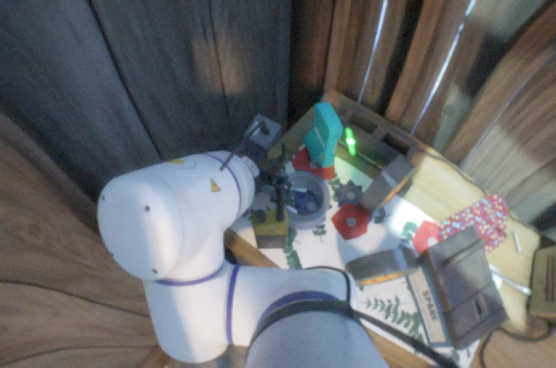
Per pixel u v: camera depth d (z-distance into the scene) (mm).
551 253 488
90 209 342
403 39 611
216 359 1168
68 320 509
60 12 231
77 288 499
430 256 427
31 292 384
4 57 216
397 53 656
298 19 620
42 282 398
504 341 450
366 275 435
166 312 283
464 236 439
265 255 566
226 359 1171
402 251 437
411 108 758
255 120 441
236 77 613
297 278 302
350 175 654
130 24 320
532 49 348
